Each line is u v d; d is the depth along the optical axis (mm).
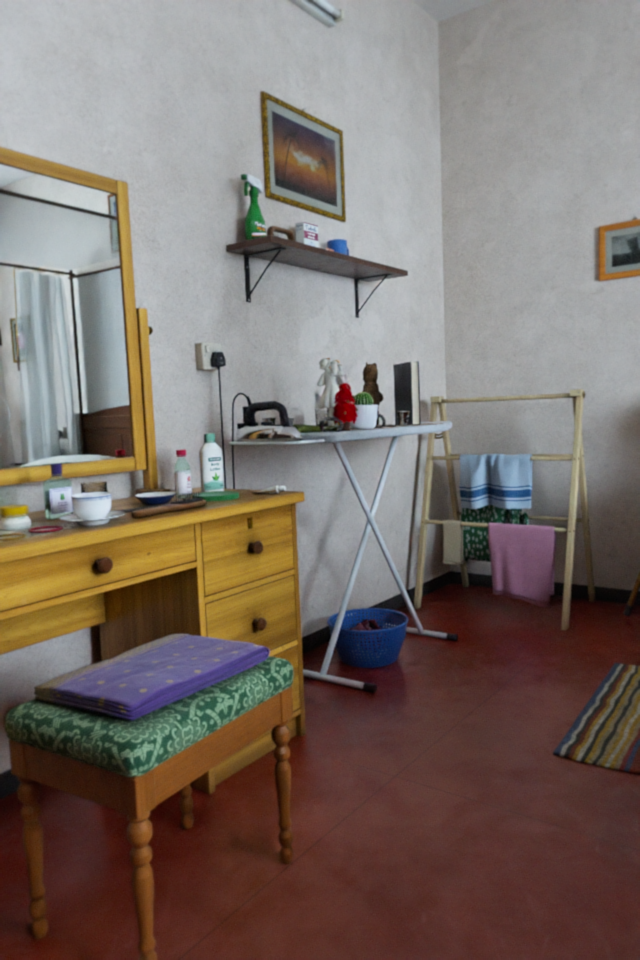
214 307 2461
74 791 1256
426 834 1647
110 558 1557
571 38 3323
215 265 2460
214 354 2395
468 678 2566
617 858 1538
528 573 3230
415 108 3522
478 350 3727
